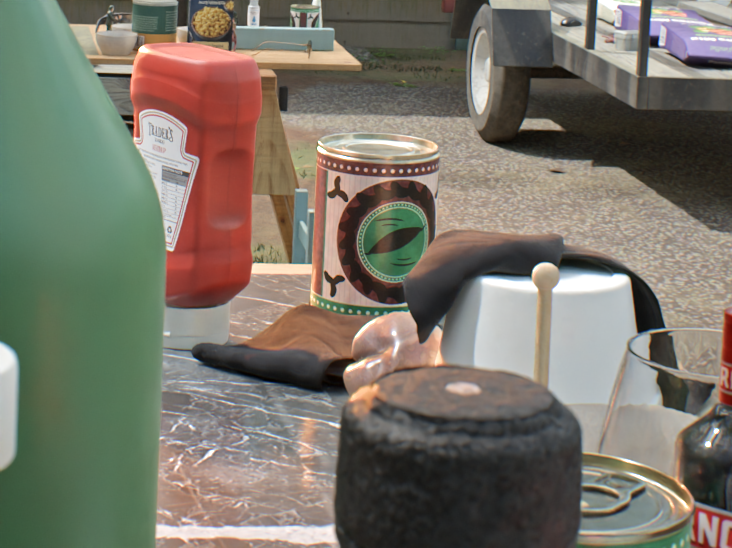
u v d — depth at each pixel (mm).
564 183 6891
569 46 7080
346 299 1184
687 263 5803
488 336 944
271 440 975
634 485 642
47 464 478
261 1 10056
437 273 959
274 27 5013
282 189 4799
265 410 1020
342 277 1184
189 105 1091
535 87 9033
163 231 513
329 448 967
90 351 482
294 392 1052
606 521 612
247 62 1100
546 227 6197
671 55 6845
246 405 1027
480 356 946
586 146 7613
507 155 7363
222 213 1103
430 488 353
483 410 360
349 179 1177
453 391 370
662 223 6322
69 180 481
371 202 1173
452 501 352
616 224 6280
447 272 957
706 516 641
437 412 358
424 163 1181
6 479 473
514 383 377
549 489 357
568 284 951
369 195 1173
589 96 8837
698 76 6371
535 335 935
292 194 4803
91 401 484
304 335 1100
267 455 953
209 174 1095
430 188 1188
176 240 1107
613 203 6594
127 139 511
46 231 473
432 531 353
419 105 8404
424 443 354
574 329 935
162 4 4819
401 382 375
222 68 1089
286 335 1115
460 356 956
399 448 355
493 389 373
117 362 490
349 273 1182
